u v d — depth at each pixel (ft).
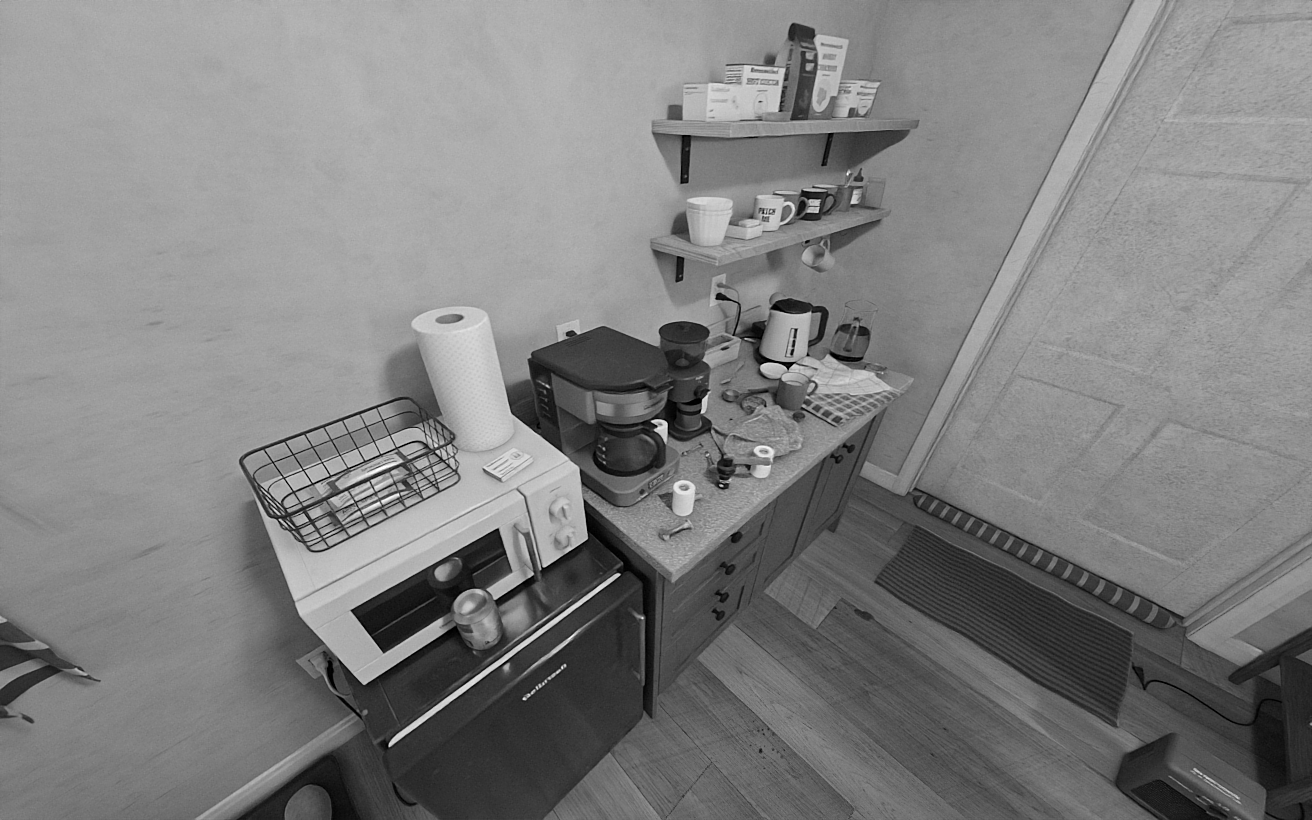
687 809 4.011
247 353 2.507
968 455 6.595
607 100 3.235
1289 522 4.586
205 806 3.700
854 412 4.272
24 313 1.926
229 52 1.975
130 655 2.810
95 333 2.090
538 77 2.859
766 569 4.916
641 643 3.098
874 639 5.315
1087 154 4.382
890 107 5.223
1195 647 5.286
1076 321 5.090
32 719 2.409
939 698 4.792
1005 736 4.510
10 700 2.463
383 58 2.323
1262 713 4.716
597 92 3.159
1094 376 5.179
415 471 2.699
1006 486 6.406
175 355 2.311
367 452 2.865
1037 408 5.716
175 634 2.931
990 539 6.428
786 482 3.526
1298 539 4.592
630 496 3.186
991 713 4.680
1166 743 3.910
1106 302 4.850
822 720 4.607
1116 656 5.165
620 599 2.911
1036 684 4.925
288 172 2.280
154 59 1.851
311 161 2.319
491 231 3.108
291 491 2.572
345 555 2.216
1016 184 4.742
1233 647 5.085
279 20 2.029
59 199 1.853
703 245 3.924
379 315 2.874
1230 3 3.595
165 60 1.871
